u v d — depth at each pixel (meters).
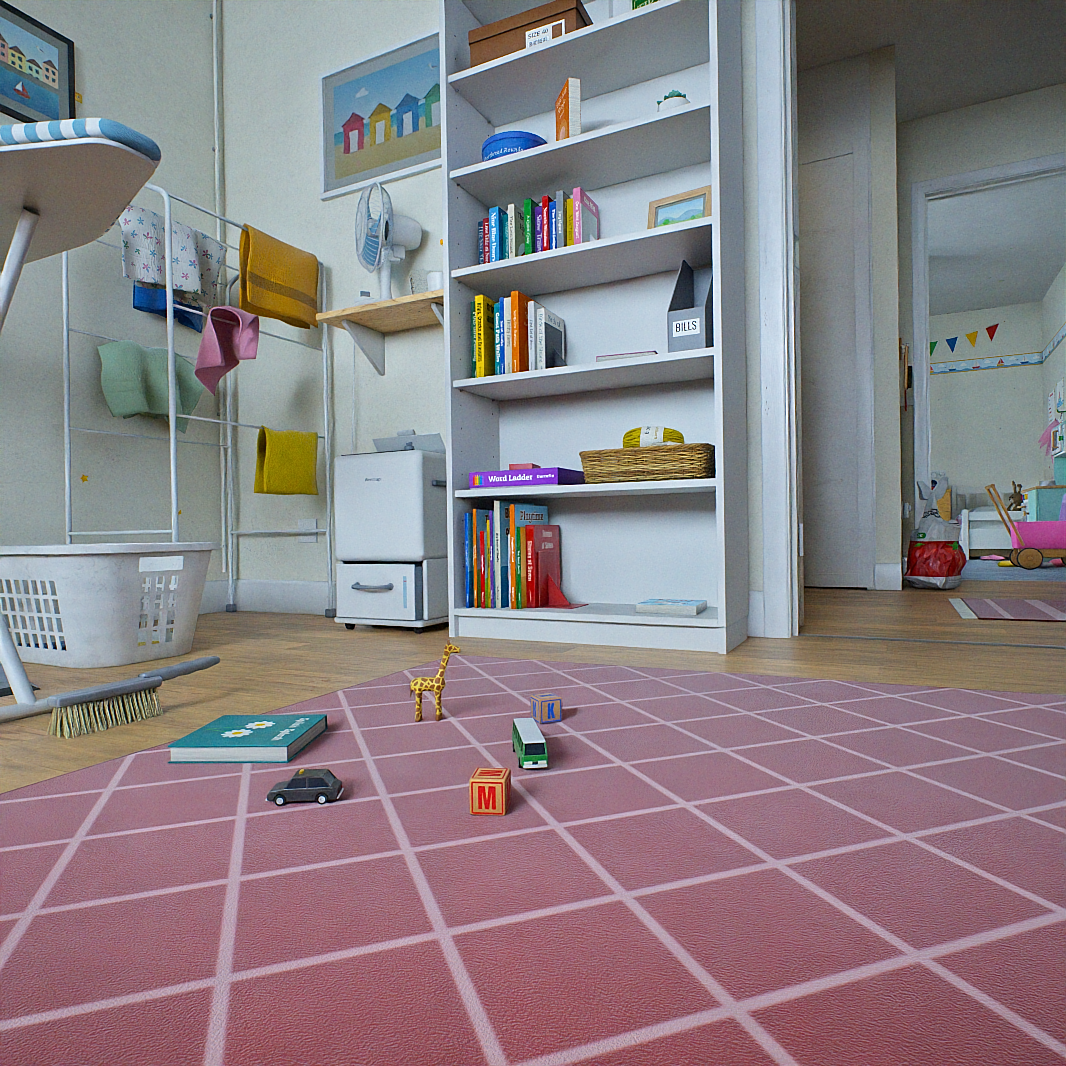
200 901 0.551
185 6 2.639
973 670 1.411
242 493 2.758
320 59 2.557
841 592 3.141
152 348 2.428
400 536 2.038
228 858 0.624
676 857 0.613
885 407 3.214
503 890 0.561
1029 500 5.150
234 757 0.888
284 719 1.006
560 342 2.039
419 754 0.910
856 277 3.242
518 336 1.953
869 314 3.219
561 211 1.937
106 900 0.555
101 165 1.088
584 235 1.929
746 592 1.859
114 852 0.640
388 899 0.550
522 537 1.946
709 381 1.913
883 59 3.201
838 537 3.295
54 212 1.242
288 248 2.331
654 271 1.957
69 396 2.190
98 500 2.333
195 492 2.653
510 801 0.737
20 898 0.560
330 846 0.645
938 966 0.456
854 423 3.260
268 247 2.244
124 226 2.175
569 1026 0.406
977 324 7.109
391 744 0.955
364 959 0.473
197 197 2.675
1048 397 6.600
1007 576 3.952
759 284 1.873
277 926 0.514
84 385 2.297
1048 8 2.974
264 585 2.693
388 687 1.311
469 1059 0.381
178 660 1.669
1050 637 1.806
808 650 1.671
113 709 1.125
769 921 0.511
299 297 2.346
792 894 0.548
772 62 1.855
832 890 0.553
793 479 1.897
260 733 0.937
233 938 0.500
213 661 1.258
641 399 1.999
